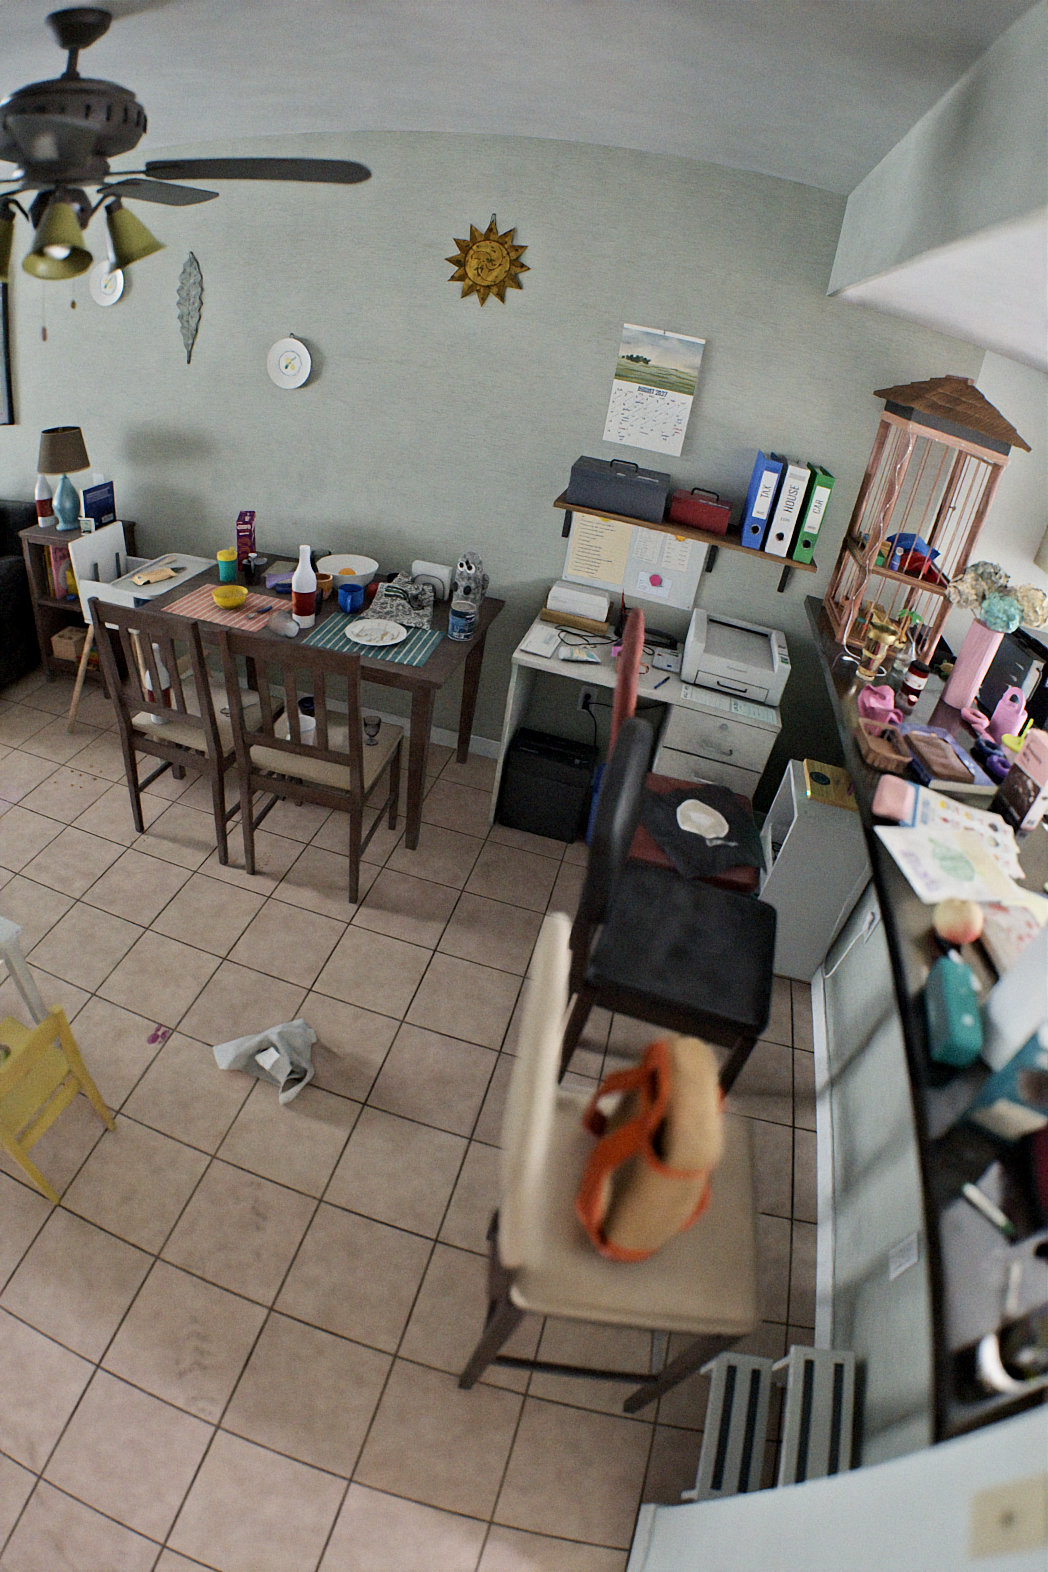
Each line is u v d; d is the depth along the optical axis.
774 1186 1.846
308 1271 1.516
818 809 2.184
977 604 1.794
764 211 1.886
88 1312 1.310
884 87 0.909
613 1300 0.922
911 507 2.299
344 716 2.591
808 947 2.407
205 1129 1.759
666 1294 0.931
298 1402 1.264
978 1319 0.634
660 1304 0.920
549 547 2.744
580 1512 1.142
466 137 1.943
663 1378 1.146
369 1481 1.151
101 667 3.195
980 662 1.883
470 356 2.399
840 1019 2.141
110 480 2.933
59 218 0.971
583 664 2.520
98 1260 1.415
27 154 0.799
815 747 2.916
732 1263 0.977
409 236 2.186
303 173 1.156
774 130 1.367
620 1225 0.907
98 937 2.191
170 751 2.360
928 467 2.205
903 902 1.224
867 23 0.687
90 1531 0.916
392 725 2.595
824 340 2.076
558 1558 1.055
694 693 2.471
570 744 2.847
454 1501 1.140
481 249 2.166
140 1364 1.249
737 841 1.826
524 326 2.297
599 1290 0.932
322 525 2.910
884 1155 1.565
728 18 0.813
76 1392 1.155
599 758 3.211
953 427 1.762
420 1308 1.489
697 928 1.553
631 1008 1.471
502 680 3.117
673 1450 1.266
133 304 2.501
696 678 2.499
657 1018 1.464
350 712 2.041
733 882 1.722
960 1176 0.791
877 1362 1.204
